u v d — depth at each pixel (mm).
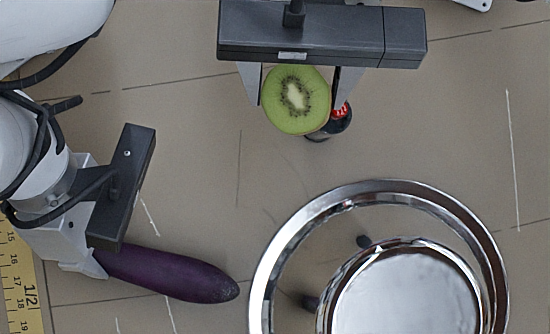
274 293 862
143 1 958
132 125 786
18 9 497
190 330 873
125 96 934
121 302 880
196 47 946
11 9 497
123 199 730
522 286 877
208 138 922
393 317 766
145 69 940
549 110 924
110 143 921
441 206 899
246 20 493
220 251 893
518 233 891
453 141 917
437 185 906
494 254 885
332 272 789
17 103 639
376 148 917
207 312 877
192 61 942
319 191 907
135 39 948
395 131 921
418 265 778
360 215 858
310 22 491
